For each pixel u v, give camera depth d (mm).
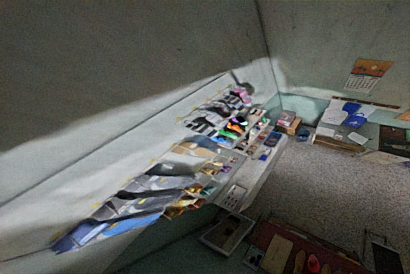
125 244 762
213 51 774
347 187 1881
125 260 802
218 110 914
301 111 2190
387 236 1508
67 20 363
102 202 576
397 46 876
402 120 1539
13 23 309
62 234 504
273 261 1111
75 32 380
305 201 1782
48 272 526
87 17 387
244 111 1275
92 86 443
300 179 1984
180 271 903
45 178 433
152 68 562
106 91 474
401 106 1361
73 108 427
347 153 2109
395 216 1631
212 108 912
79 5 370
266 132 1705
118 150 555
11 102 341
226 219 1504
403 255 1401
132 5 451
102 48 431
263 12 951
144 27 495
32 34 332
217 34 755
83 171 490
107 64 453
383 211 1671
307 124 2625
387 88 1211
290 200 1798
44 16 336
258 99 1457
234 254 1225
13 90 338
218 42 779
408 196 1774
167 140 722
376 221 1605
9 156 366
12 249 420
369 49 950
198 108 812
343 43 970
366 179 1946
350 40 936
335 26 885
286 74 1477
